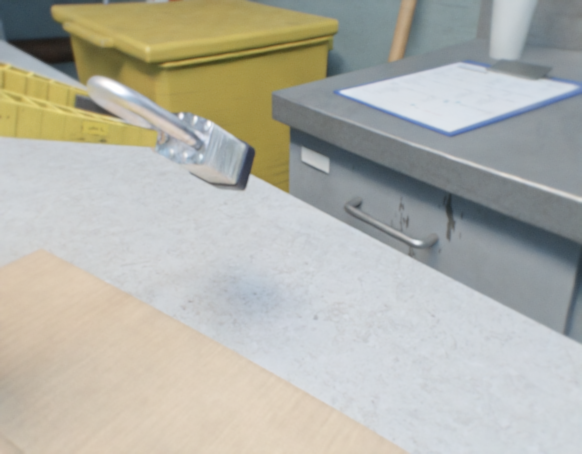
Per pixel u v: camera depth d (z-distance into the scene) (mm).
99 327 368
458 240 641
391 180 700
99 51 1239
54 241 472
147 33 1110
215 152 315
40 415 305
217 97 1159
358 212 712
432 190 654
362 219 707
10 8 3701
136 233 486
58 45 2963
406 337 368
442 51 1058
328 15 1498
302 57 1293
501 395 327
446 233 652
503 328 379
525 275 587
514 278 598
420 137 645
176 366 336
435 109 726
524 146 617
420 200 671
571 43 1028
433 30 1255
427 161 620
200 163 310
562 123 682
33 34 3491
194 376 328
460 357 353
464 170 585
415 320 384
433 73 895
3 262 444
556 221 524
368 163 725
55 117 253
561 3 1027
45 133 252
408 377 336
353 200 742
